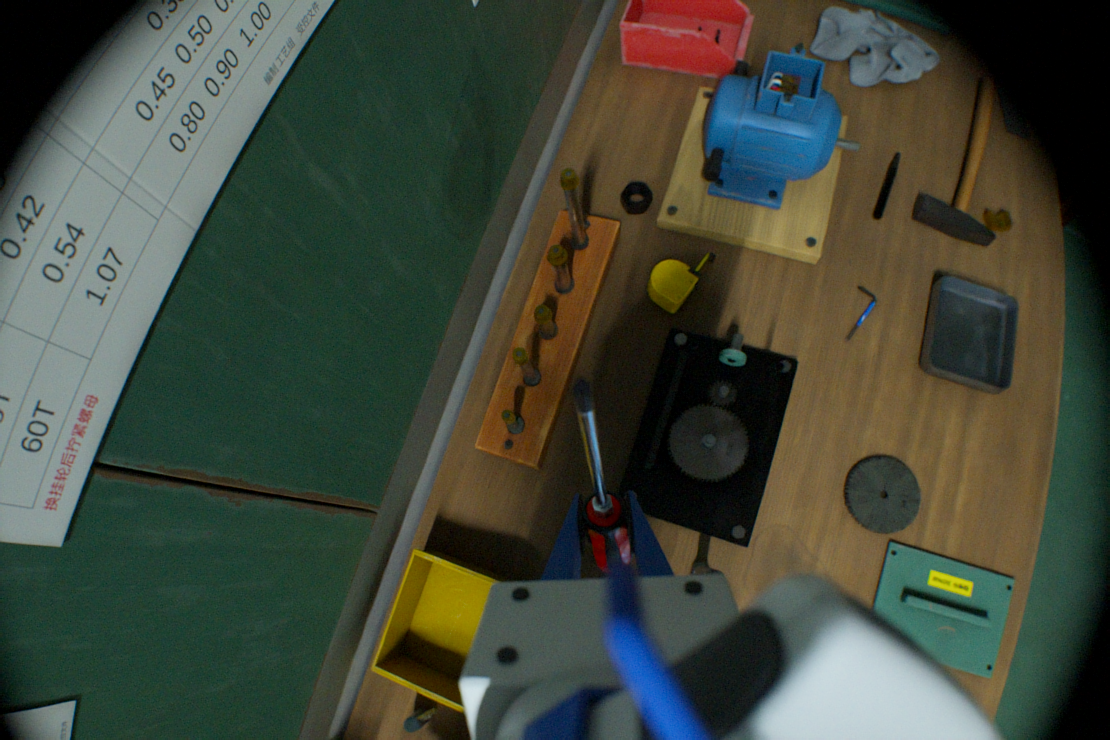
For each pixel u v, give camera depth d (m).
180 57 0.179
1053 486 1.189
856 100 0.630
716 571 0.448
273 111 0.235
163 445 0.237
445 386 0.600
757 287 0.608
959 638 0.491
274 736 0.402
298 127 0.253
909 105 0.615
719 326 0.607
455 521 0.621
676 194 0.628
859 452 0.552
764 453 0.562
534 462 0.586
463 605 0.595
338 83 0.267
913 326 0.565
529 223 0.697
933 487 0.530
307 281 0.299
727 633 0.090
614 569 0.080
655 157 0.665
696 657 0.093
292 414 0.322
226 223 0.233
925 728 0.073
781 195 0.592
